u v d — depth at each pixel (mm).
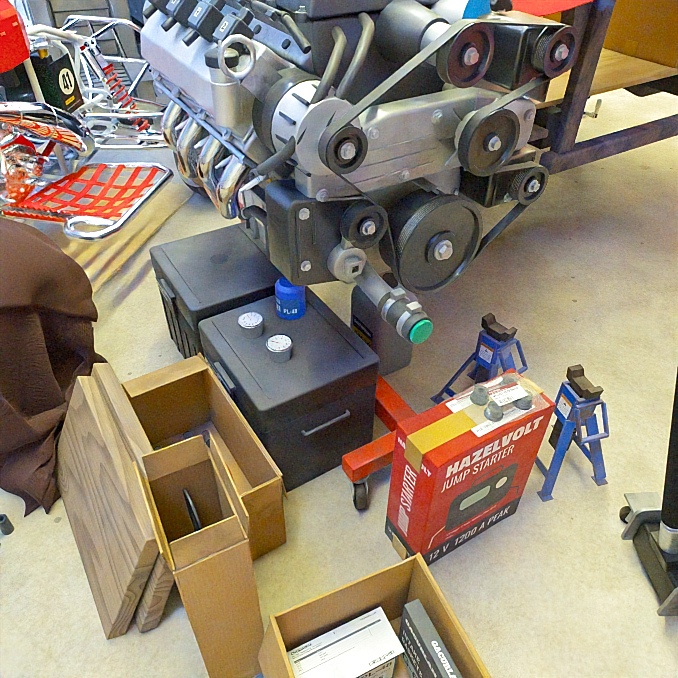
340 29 909
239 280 1561
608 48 2262
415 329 953
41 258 1410
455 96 986
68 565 1292
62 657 1149
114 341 1867
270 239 1027
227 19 907
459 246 1117
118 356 1813
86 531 1267
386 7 944
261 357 1329
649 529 1255
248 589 913
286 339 1320
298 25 945
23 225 1480
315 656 1046
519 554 1324
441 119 970
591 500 1436
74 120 2023
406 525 1226
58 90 2117
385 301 1003
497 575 1286
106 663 1141
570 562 1312
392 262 1055
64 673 1127
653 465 1520
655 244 2361
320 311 1458
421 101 966
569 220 2505
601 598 1251
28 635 1179
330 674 1024
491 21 862
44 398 1462
